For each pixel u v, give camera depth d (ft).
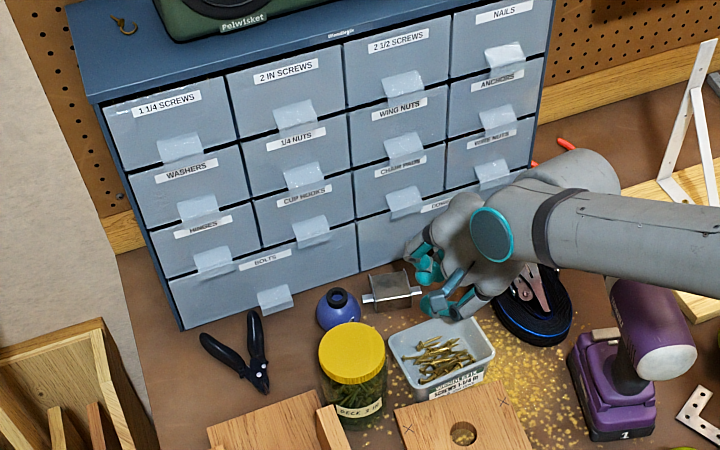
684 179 3.973
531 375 3.364
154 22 2.799
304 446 3.134
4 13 2.947
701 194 3.903
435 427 3.163
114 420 3.927
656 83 4.471
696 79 3.504
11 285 3.899
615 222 2.065
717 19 4.258
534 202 2.295
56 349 4.036
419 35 2.865
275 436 3.167
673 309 2.646
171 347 3.535
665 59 4.354
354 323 3.079
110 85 2.581
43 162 3.467
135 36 2.750
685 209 1.999
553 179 2.423
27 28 2.912
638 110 4.410
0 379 4.041
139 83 2.590
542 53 3.195
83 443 4.108
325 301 3.434
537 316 3.430
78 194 3.658
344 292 3.411
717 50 4.462
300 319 3.602
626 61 4.229
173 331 3.590
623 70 4.292
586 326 3.512
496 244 2.375
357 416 3.123
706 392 3.265
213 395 3.370
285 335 3.550
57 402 4.339
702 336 3.454
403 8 2.789
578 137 4.291
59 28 2.956
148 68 2.630
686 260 1.895
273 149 2.994
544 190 2.360
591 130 4.322
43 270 3.907
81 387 4.323
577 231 2.144
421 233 3.020
